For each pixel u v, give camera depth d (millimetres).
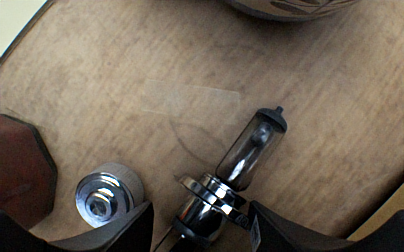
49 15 155
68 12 154
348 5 86
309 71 152
